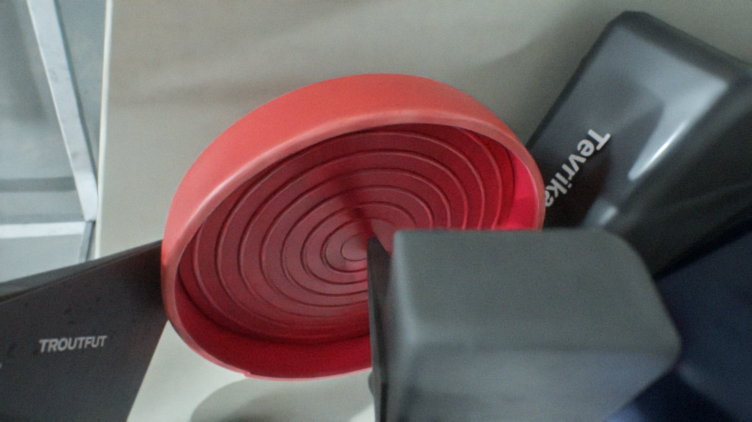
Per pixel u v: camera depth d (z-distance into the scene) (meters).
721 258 0.149
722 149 0.144
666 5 0.183
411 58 0.163
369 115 0.101
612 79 0.158
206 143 0.161
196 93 0.147
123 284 0.116
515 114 0.197
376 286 0.091
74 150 0.908
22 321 0.085
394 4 0.148
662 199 0.154
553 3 0.166
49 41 0.769
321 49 0.150
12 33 0.863
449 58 0.168
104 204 0.164
